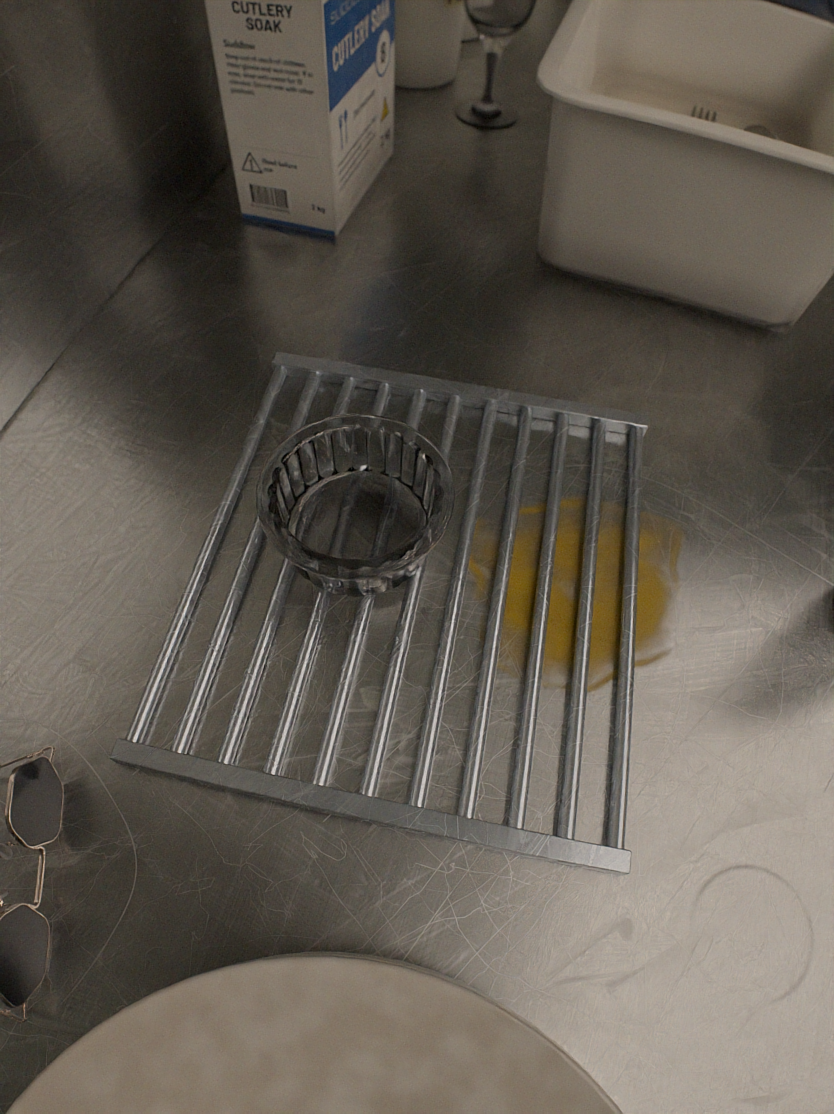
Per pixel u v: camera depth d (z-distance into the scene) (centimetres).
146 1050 23.1
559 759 34.7
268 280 52.3
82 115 41.5
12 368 43.5
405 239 55.2
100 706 35.5
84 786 33.4
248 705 35.0
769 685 36.8
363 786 33.0
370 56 49.3
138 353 48.2
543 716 35.8
